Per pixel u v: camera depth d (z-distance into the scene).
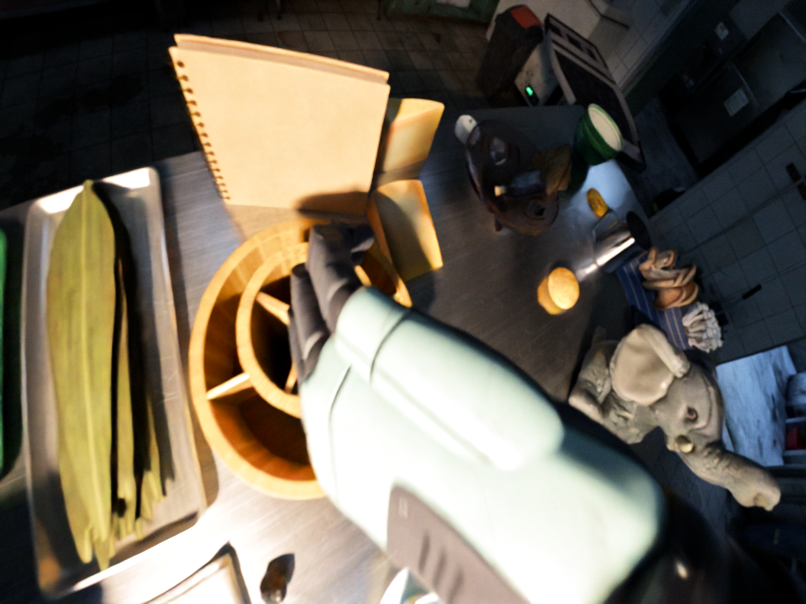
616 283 0.638
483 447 0.057
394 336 0.067
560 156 0.592
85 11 1.328
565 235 0.628
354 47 1.876
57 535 0.229
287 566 0.294
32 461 0.230
